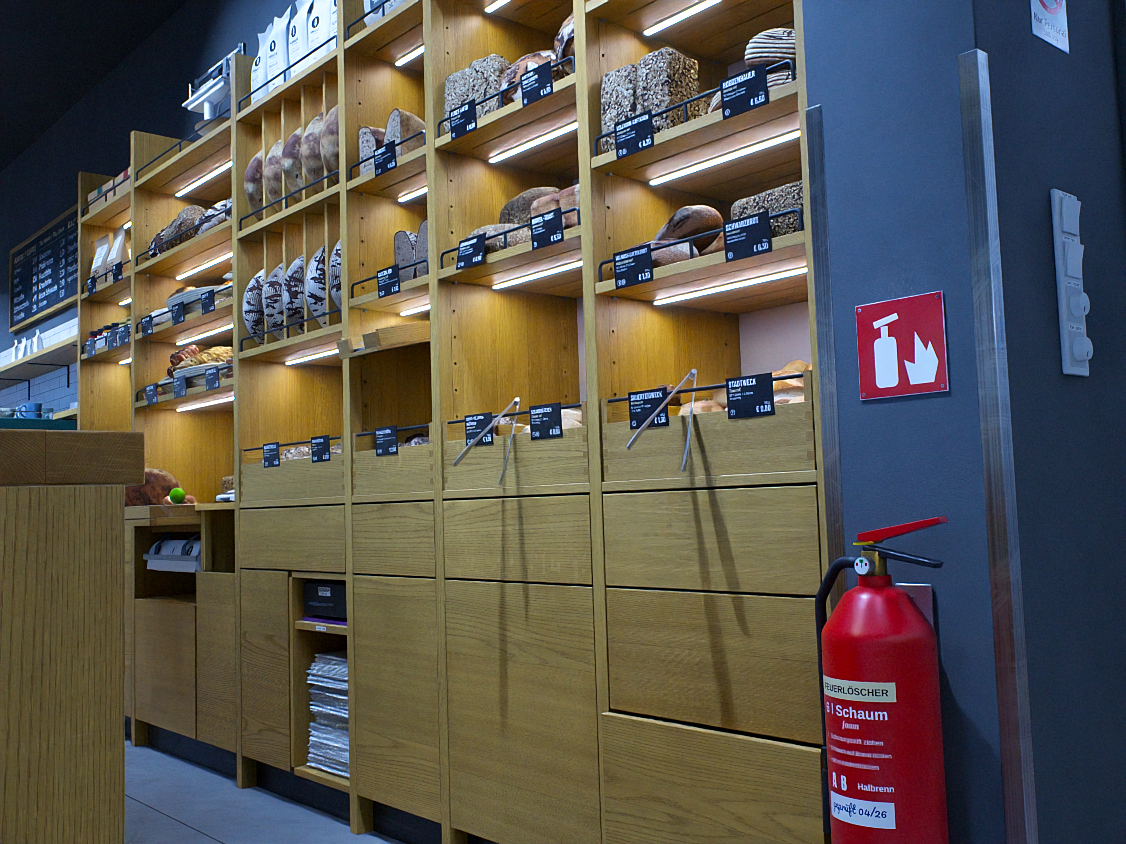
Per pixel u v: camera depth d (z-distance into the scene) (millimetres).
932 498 1613
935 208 1622
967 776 1560
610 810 2123
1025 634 1537
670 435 2069
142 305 4231
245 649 3402
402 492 2760
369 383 3009
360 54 3076
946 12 1617
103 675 763
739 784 1885
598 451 2212
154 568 4029
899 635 1480
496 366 2766
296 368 3635
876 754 1472
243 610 3420
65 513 755
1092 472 1727
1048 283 1676
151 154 4303
